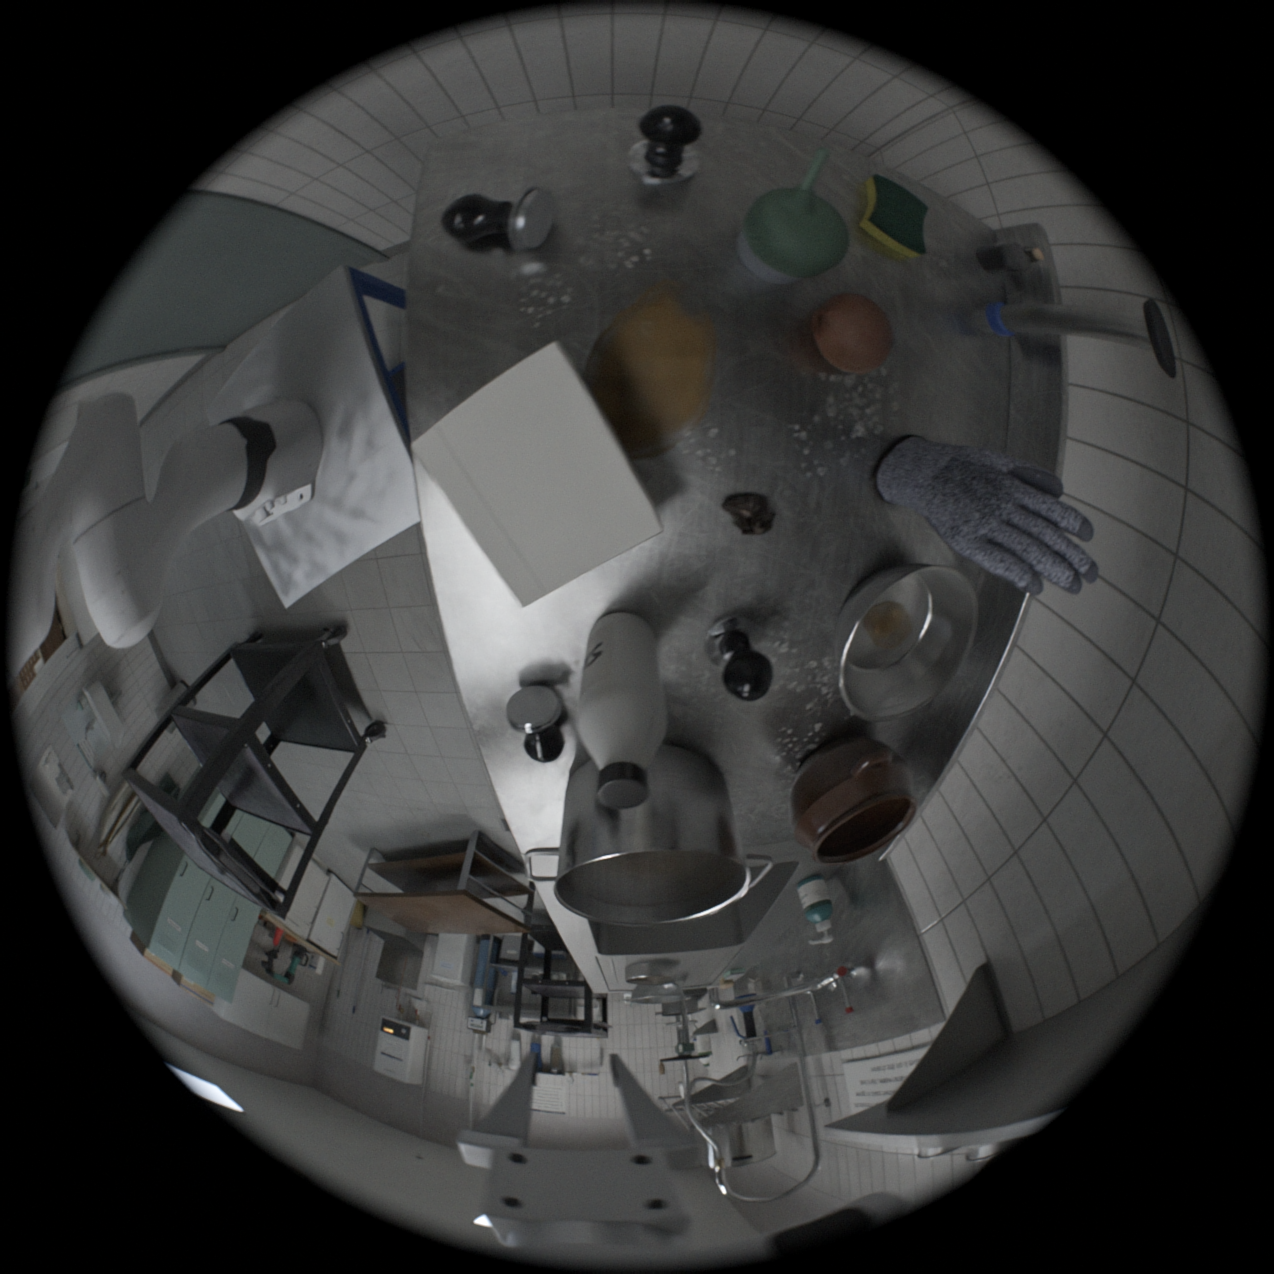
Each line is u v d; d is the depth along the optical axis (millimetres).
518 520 278
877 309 203
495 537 283
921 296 233
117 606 116
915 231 173
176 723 783
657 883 548
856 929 629
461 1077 1779
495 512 274
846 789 434
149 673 1203
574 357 285
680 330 275
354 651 1424
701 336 278
